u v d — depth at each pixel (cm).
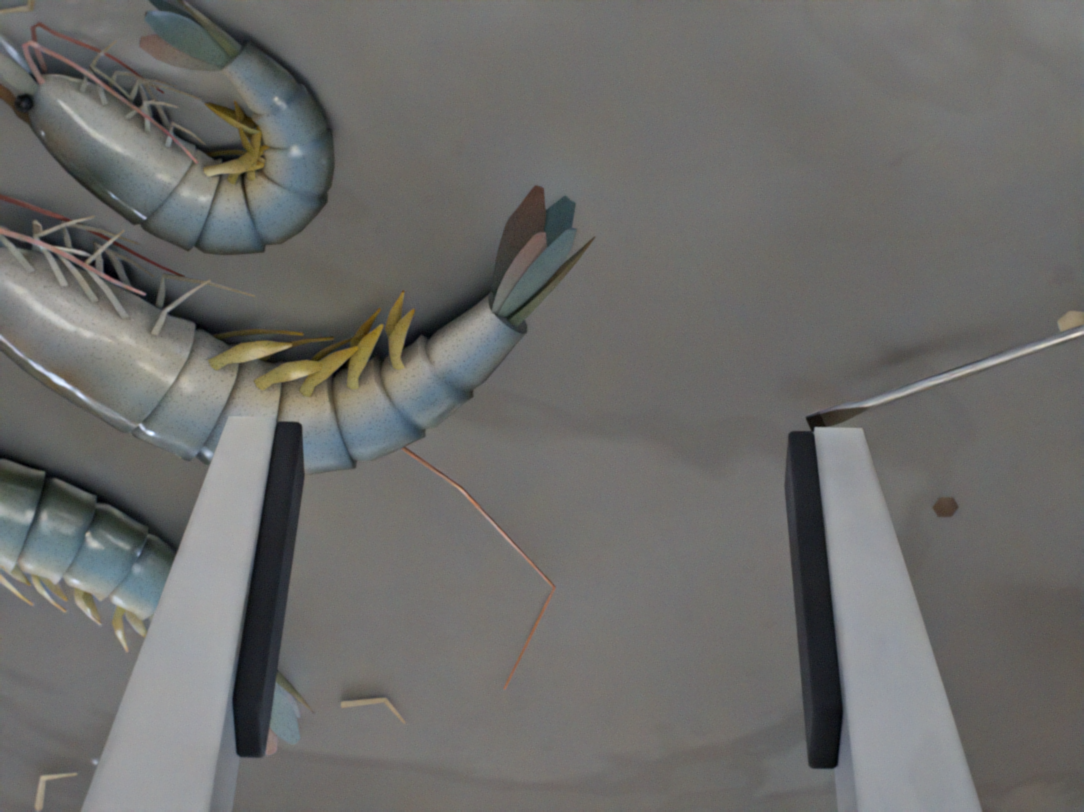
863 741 18.0
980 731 60.5
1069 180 52.6
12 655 59.8
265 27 51.1
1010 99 51.7
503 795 61.7
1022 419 55.8
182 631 18.9
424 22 51.0
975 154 52.4
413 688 60.0
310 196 52.1
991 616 58.6
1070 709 60.1
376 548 57.9
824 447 20.8
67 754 61.3
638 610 58.7
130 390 53.4
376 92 51.9
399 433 54.5
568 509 57.2
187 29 50.3
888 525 20.0
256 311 54.7
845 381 55.3
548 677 59.8
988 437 56.0
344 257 53.9
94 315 52.7
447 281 54.2
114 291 53.3
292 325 54.8
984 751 60.8
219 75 51.7
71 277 52.8
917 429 56.0
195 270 54.1
